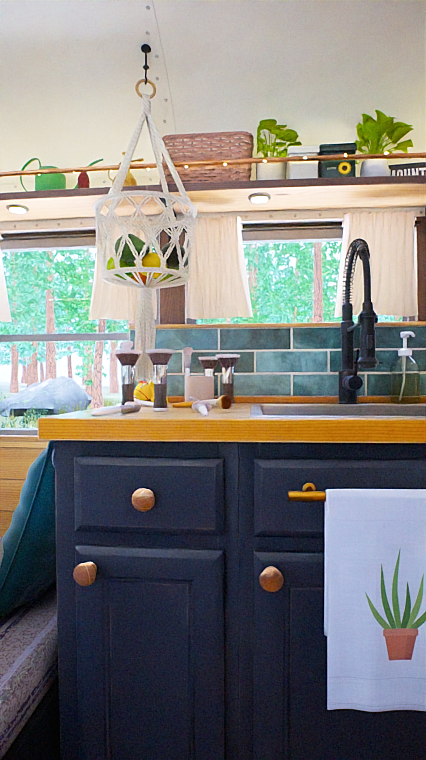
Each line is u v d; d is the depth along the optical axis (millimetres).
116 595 867
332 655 756
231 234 1399
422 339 1399
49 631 986
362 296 1402
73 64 1244
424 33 1135
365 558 753
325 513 782
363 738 825
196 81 1283
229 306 1430
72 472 886
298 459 834
